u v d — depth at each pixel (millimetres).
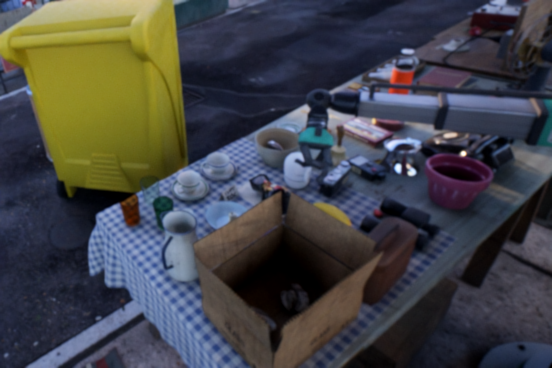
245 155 1523
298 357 809
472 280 1600
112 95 2042
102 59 1945
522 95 876
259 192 1269
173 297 1041
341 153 1349
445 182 1062
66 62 2037
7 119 4033
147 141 2123
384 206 1122
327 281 932
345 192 1244
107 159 2288
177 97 2395
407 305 898
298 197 942
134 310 1826
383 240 880
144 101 1988
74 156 2400
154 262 1157
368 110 1065
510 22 1955
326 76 3463
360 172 1286
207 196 1362
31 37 1906
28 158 3257
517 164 1200
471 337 1439
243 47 4478
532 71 1394
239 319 804
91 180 2400
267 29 4849
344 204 1201
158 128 2022
